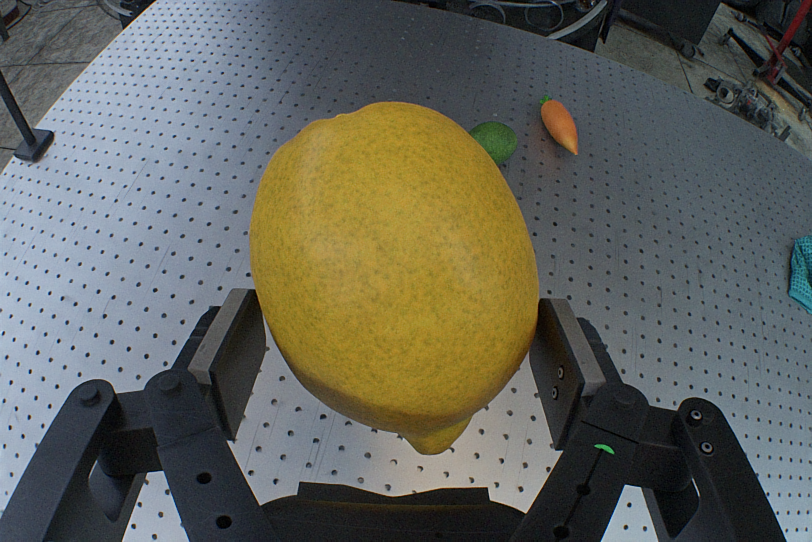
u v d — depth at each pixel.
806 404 0.502
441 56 0.739
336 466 0.431
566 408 0.103
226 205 0.556
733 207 0.660
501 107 0.689
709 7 1.918
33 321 0.453
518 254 0.109
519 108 0.693
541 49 0.789
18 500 0.056
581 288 0.551
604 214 0.610
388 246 0.096
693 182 0.671
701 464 0.074
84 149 0.588
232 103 0.643
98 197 0.545
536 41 0.802
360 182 0.097
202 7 0.781
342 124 0.105
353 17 0.779
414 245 0.096
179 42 0.718
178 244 0.524
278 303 0.109
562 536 0.061
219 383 0.098
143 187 0.559
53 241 0.507
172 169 0.576
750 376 0.516
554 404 0.111
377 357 0.101
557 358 0.112
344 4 0.802
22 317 0.453
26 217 0.519
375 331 0.099
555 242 0.578
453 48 0.755
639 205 0.628
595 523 0.060
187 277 0.506
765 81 2.437
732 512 0.063
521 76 0.736
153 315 0.479
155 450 0.087
